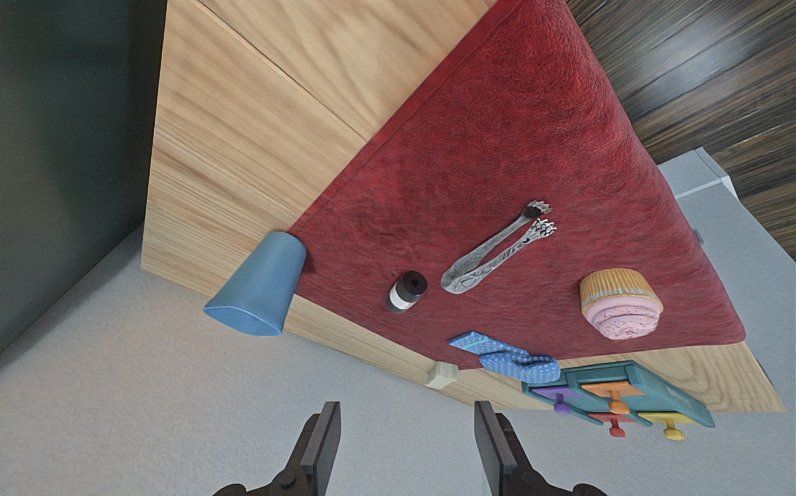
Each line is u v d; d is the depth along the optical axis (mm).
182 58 187
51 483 351
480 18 142
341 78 179
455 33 150
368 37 159
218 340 523
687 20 616
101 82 232
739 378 403
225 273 434
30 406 363
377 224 276
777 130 746
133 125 308
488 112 175
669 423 502
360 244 306
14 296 311
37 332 391
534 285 307
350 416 623
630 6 615
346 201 258
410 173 221
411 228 271
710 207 728
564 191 209
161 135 242
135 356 444
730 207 696
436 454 726
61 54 188
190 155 254
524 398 686
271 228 320
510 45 146
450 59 156
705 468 518
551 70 151
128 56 240
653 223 216
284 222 307
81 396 393
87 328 423
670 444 565
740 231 658
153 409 433
